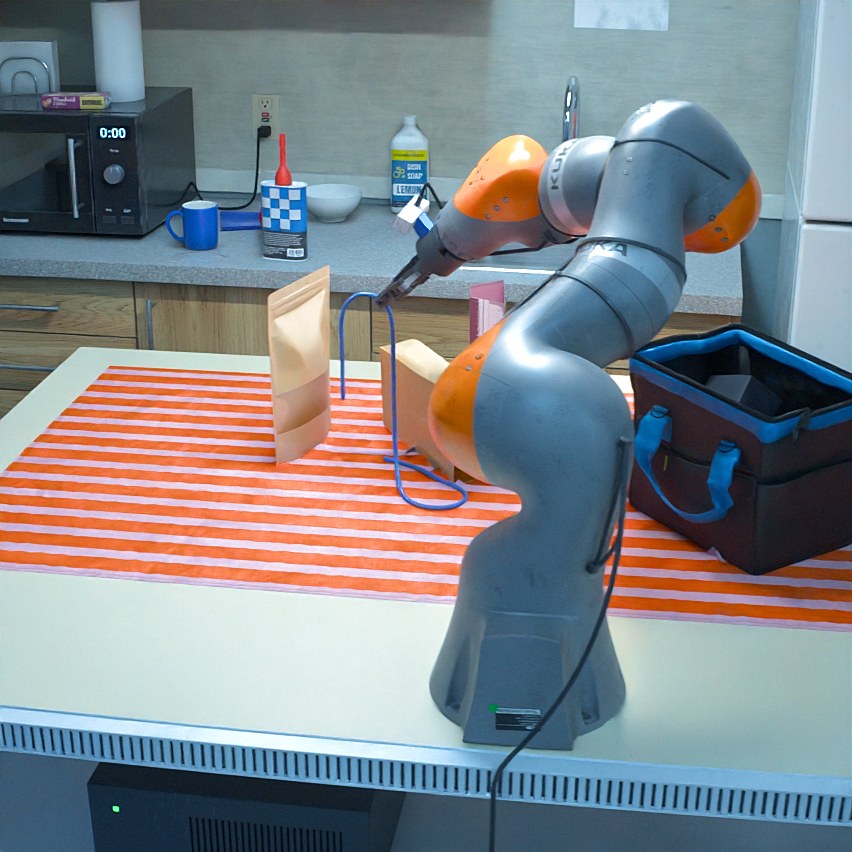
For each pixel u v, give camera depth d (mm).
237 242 3360
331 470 2475
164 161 3456
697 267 3196
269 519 2304
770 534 2112
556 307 1738
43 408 2732
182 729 1776
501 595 1727
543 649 1682
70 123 3288
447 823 2505
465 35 3505
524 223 2195
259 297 3223
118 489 2402
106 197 3341
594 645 1770
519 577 1710
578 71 3492
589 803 1709
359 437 2609
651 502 2289
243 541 2233
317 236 3409
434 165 3640
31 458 2516
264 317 3239
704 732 1770
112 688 1853
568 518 1666
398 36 3533
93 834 2286
